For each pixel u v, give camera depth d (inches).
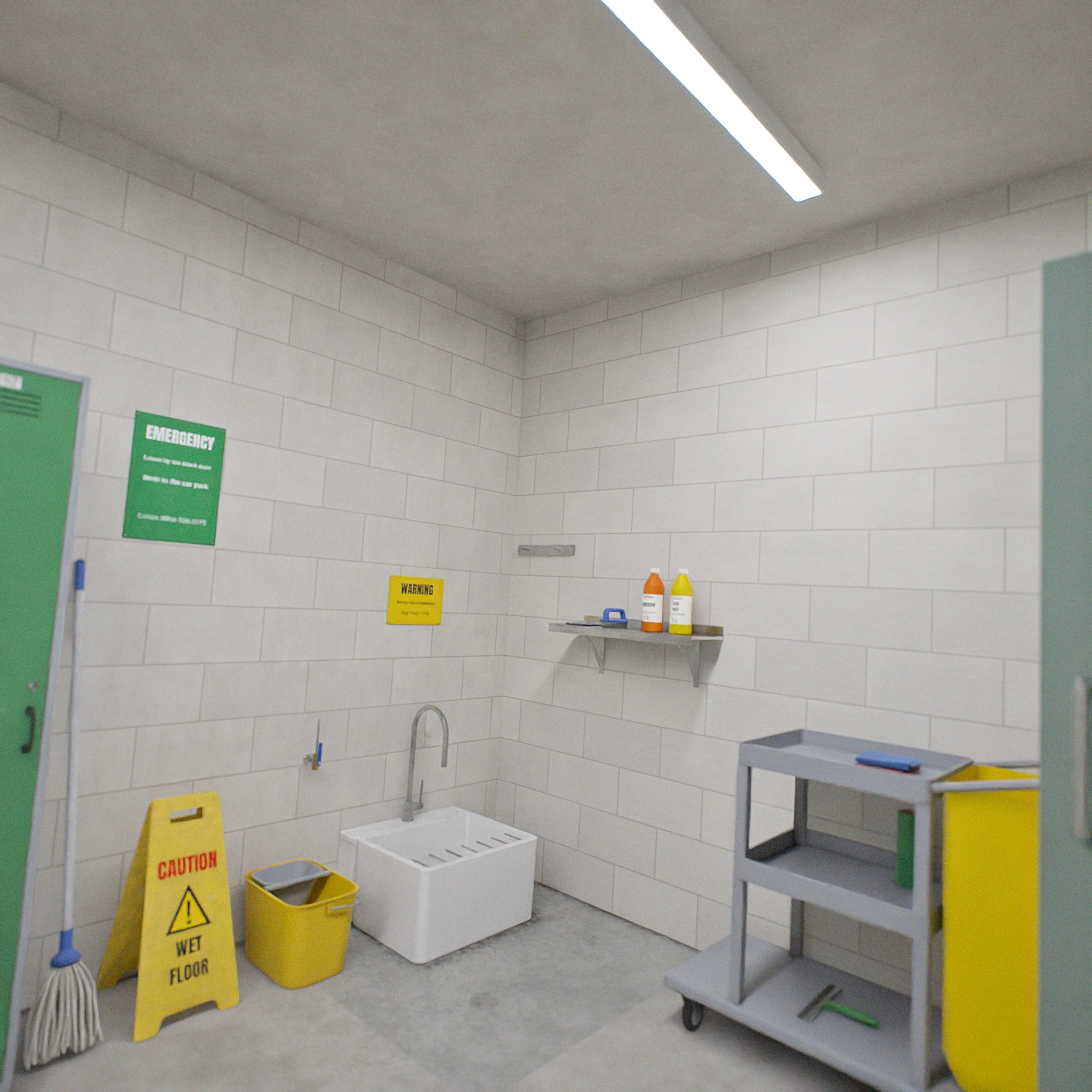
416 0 68.50
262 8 70.59
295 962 91.99
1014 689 85.76
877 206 98.28
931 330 95.93
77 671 85.55
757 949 97.07
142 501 94.36
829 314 105.50
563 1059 81.56
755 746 84.67
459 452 134.45
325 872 102.79
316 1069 77.37
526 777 135.85
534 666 137.30
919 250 97.97
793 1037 78.16
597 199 100.75
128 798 92.96
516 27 71.03
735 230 106.80
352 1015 87.45
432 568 129.53
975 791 69.93
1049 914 52.26
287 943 92.07
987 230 92.63
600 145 88.71
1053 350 55.54
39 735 71.01
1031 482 86.70
